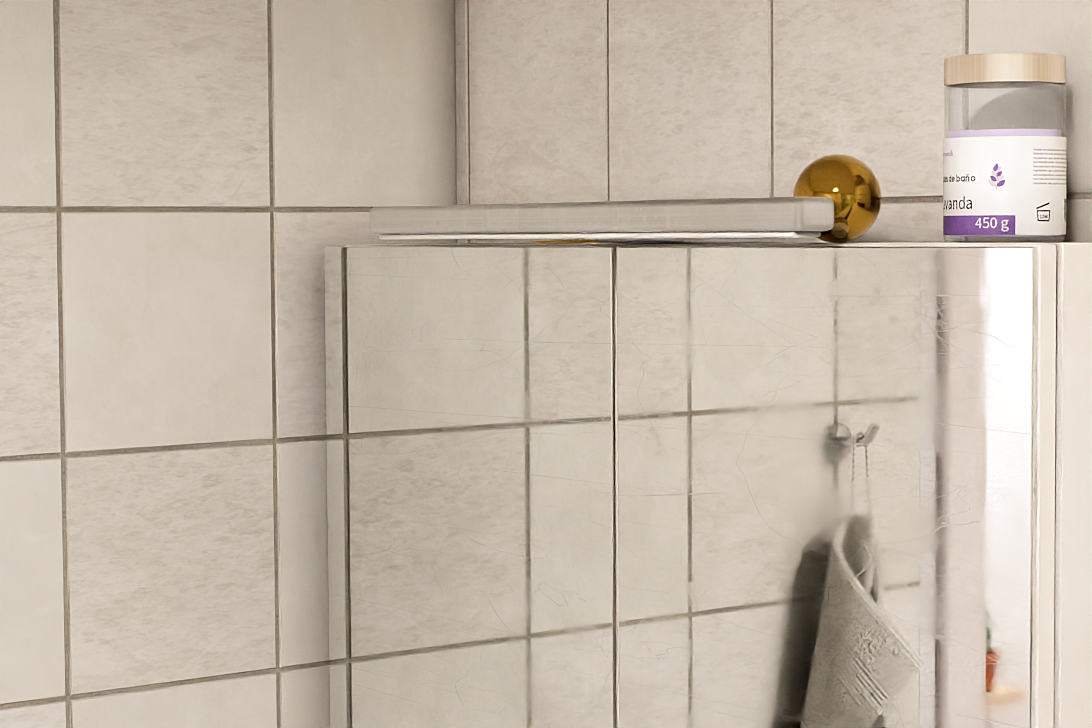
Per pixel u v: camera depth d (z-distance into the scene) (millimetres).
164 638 1989
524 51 2059
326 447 2079
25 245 1899
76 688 1941
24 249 1898
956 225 1517
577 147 2005
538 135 2048
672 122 1905
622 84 1954
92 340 1938
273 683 2055
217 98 1999
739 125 1842
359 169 2088
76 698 1944
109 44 1936
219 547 2018
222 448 2016
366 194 2094
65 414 1927
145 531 1974
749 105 1832
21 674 1911
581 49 1995
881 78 1718
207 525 2010
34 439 1910
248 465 2032
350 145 2081
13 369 1897
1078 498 1439
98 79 1932
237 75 2010
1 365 1890
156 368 1974
